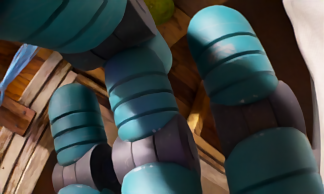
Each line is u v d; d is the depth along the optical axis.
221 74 0.050
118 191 0.083
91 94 0.086
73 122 0.076
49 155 0.546
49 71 0.544
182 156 0.056
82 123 0.078
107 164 0.081
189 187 0.053
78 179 0.073
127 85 0.062
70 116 0.077
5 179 0.480
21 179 0.503
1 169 0.475
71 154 0.076
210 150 0.835
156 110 0.061
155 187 0.052
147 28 0.054
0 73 0.539
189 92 0.911
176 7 0.367
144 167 0.057
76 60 0.061
